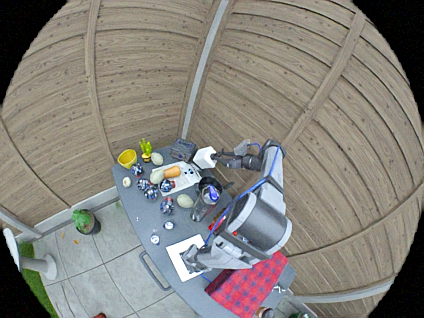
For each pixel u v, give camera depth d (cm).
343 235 32.2
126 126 62.4
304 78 30.7
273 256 42.7
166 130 87.4
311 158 40.6
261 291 31.5
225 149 76.3
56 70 14.0
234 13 32.3
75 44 13.4
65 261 38.1
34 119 15.4
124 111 54.9
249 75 46.9
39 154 24.6
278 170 24.4
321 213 41.4
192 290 34.3
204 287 36.2
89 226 59.7
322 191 39.7
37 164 24.9
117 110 51.1
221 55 51.2
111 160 68.2
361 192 24.9
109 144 61.1
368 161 21.0
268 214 14.7
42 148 25.3
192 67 59.0
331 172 34.7
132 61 37.9
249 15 29.1
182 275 36.6
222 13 34.1
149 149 60.0
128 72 40.9
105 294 40.9
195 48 50.8
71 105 29.8
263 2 20.6
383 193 15.7
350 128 24.5
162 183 54.6
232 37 41.7
